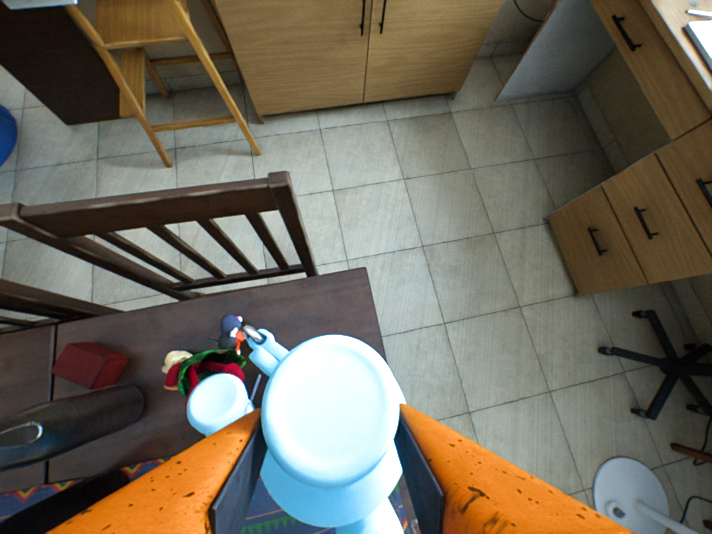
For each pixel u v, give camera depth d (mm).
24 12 1039
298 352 108
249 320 515
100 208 388
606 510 1093
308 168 1459
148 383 478
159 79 1399
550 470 1144
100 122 1464
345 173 1463
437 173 1494
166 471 72
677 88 829
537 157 1558
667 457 1182
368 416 96
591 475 1148
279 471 116
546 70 1494
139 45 927
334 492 112
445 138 1558
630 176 998
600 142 1607
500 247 1399
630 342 1306
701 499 1141
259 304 524
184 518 58
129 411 429
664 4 838
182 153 1442
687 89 808
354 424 95
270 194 426
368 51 1221
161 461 447
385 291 1307
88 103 1368
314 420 95
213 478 70
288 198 435
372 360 108
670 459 1180
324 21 1069
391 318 1275
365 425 95
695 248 857
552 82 1589
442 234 1401
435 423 99
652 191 941
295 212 475
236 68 1496
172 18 951
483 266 1367
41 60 1178
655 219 947
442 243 1387
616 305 1351
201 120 1232
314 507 115
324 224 1380
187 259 1295
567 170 1546
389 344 1244
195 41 928
